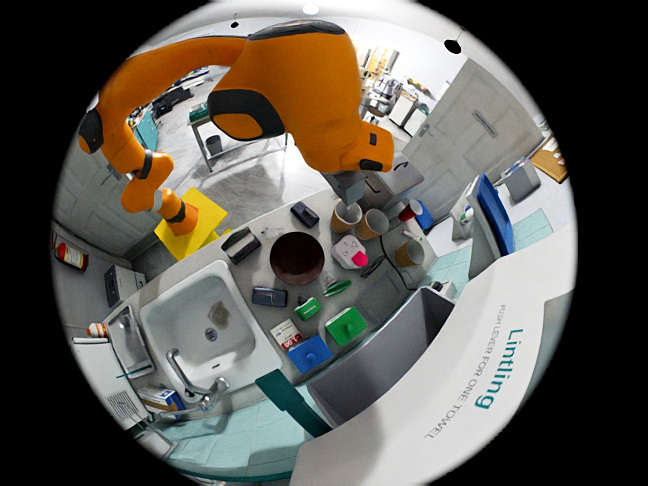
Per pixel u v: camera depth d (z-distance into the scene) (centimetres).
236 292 45.8
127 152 16.2
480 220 22.2
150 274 107.6
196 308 51.6
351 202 27.3
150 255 113.3
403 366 17.8
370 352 18.1
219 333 50.7
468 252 44.3
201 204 66.8
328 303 51.0
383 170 17.4
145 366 24.1
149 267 109.4
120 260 83.8
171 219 48.2
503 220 26.3
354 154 15.7
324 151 15.1
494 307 6.3
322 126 11.6
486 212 20.9
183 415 22.3
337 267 55.7
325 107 9.3
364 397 15.5
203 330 49.4
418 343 19.5
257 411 28.9
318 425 9.9
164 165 32.6
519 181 23.6
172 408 18.6
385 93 178.6
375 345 18.6
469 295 11.7
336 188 26.3
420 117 238.1
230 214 146.3
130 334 27.9
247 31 172.2
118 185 45.9
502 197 45.9
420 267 62.7
